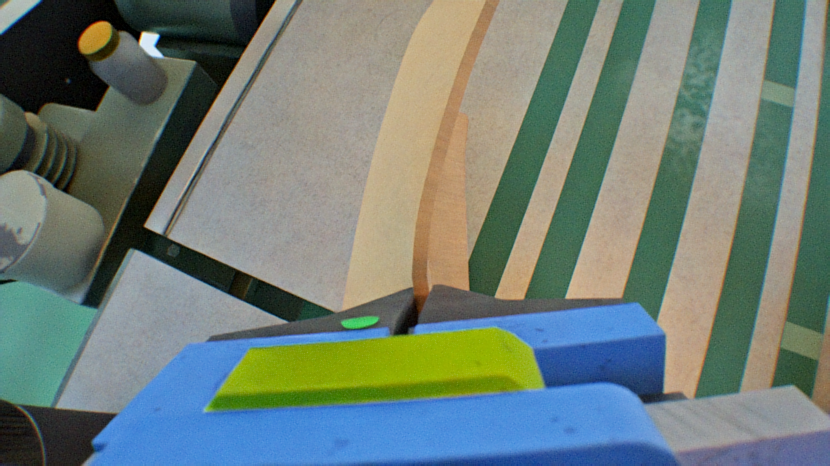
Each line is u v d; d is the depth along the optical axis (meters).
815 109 0.415
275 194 0.476
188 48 0.902
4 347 1.520
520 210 0.429
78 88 0.877
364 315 0.100
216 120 0.513
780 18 0.451
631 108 0.445
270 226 0.466
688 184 0.412
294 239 0.457
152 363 0.438
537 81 0.469
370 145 0.477
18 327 1.535
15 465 0.267
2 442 0.266
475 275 0.417
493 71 0.482
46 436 0.304
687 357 0.368
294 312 1.180
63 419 0.333
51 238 0.475
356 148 0.478
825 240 0.377
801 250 0.378
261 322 0.434
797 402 0.051
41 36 0.778
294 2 0.553
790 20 0.448
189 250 0.750
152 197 0.604
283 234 0.460
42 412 0.322
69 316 1.515
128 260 0.481
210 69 0.950
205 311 0.446
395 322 0.090
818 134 0.406
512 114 0.463
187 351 0.082
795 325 0.360
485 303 0.098
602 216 0.417
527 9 0.501
